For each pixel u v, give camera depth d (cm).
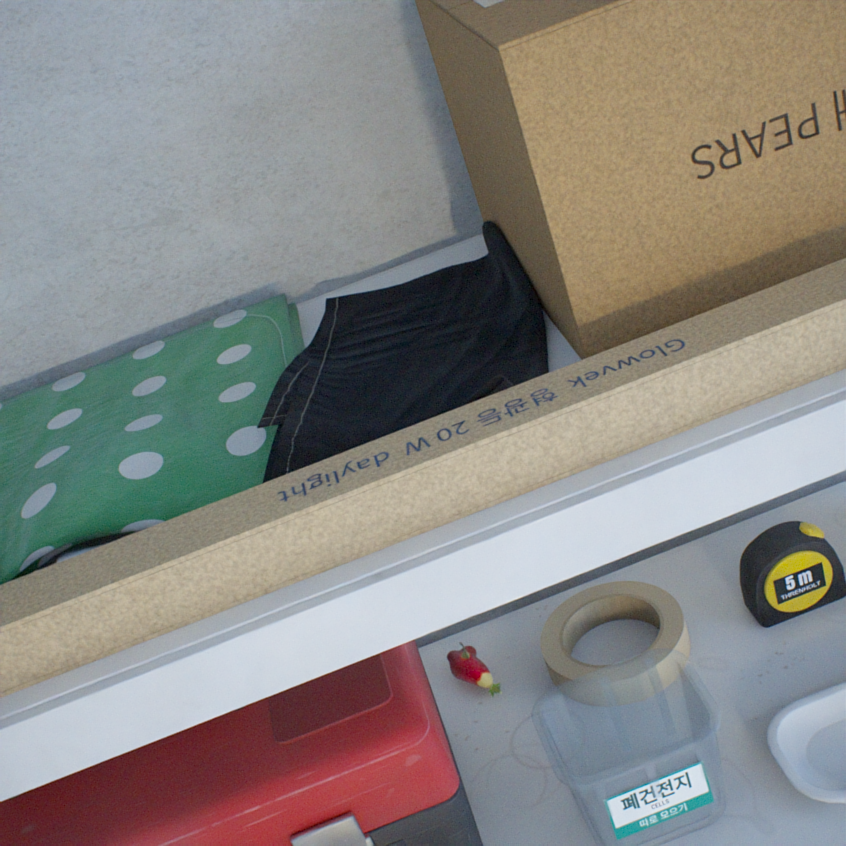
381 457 58.9
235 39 81.1
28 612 57.0
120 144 82.7
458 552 57.2
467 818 75.2
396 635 58.7
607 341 66.5
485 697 96.3
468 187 89.0
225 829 71.1
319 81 83.5
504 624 102.8
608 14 58.5
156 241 86.2
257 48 81.7
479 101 68.7
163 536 59.0
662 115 61.3
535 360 68.3
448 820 74.2
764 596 91.4
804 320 58.0
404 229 89.4
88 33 79.2
